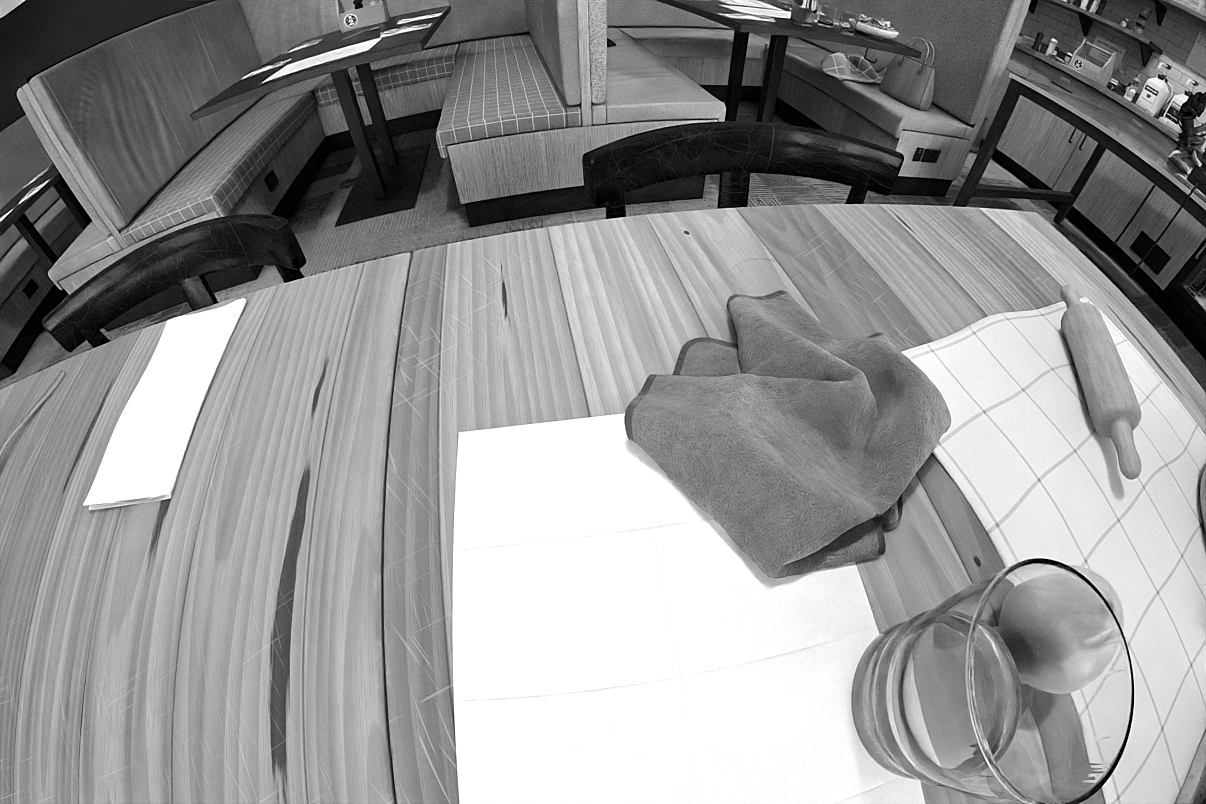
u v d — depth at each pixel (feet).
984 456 0.808
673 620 0.654
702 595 0.676
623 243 1.225
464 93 5.259
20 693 0.426
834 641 0.621
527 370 0.950
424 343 1.003
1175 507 0.686
